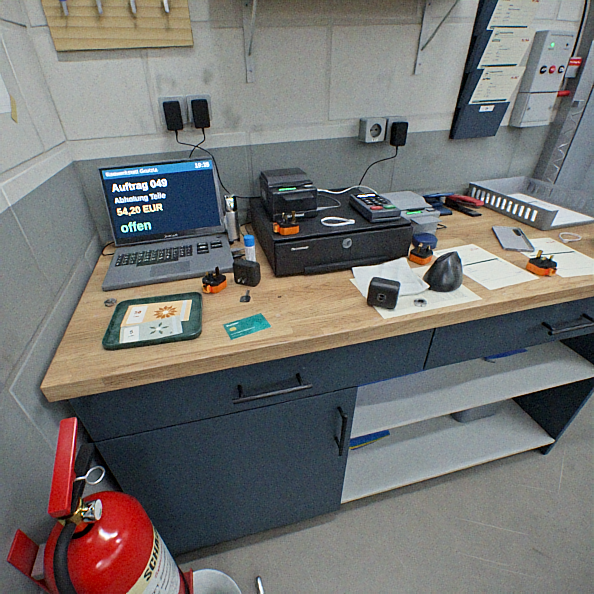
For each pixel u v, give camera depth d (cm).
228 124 97.7
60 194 81.1
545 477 132.0
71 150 92.2
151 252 94.5
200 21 83.6
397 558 111.9
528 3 92.2
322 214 91.1
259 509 103.1
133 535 48.1
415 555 112.4
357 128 106.8
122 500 51.0
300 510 110.0
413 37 96.3
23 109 69.1
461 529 118.2
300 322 68.1
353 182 116.6
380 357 76.6
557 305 81.7
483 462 128.7
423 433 138.8
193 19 83.0
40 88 79.0
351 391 81.0
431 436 137.5
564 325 87.1
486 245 94.1
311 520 122.8
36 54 79.8
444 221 110.1
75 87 84.9
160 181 96.1
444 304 71.1
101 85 85.9
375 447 134.5
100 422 67.6
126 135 93.3
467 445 133.4
